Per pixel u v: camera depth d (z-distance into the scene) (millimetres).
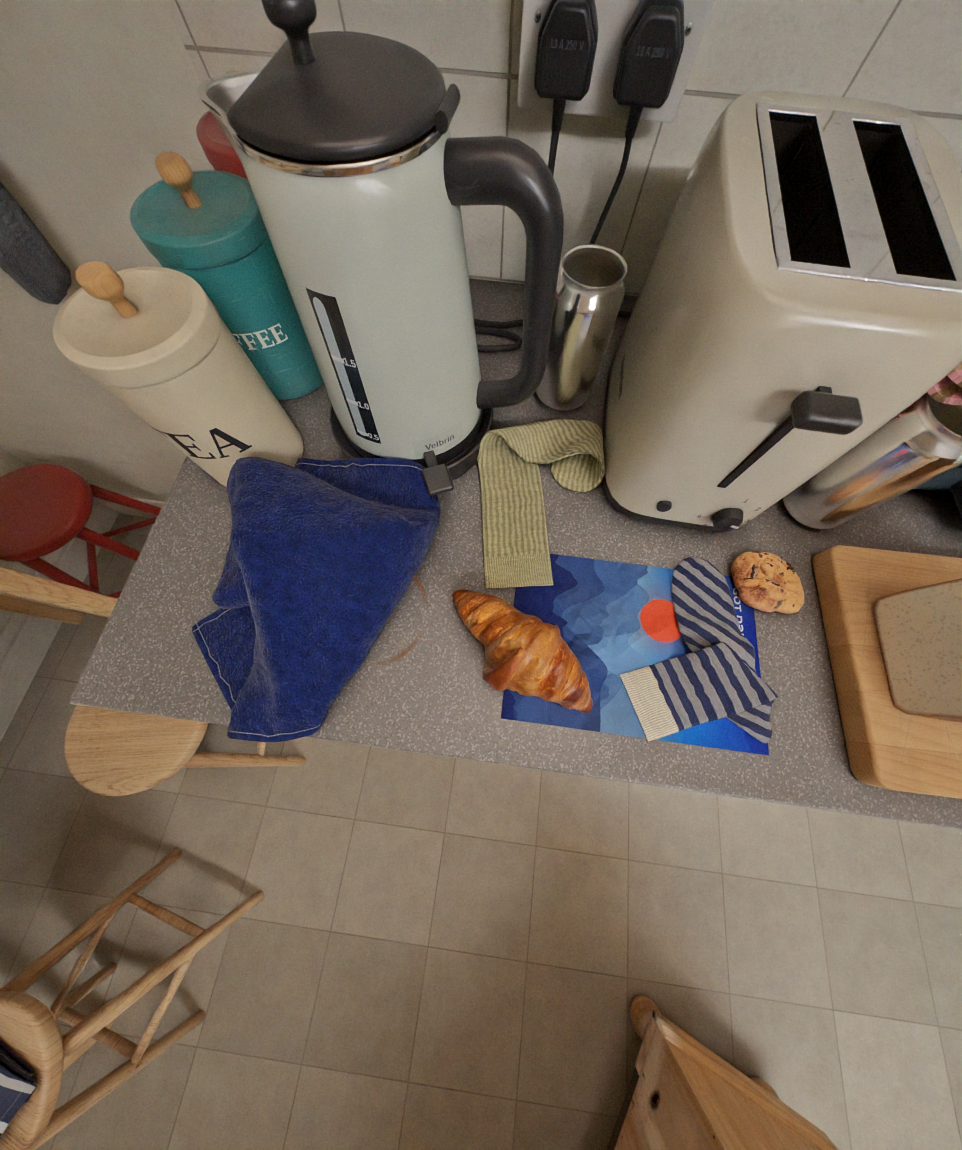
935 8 252
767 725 279
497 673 251
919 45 265
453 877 1015
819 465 244
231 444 292
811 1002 941
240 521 255
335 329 224
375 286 201
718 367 199
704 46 277
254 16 291
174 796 1067
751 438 229
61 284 441
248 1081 878
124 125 364
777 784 276
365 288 201
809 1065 902
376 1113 864
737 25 267
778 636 312
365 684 295
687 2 245
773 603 308
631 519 346
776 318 173
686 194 244
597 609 317
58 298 440
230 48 307
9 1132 533
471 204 195
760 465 249
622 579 326
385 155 161
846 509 305
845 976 959
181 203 268
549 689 259
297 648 270
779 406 206
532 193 184
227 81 182
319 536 263
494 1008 927
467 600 289
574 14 241
